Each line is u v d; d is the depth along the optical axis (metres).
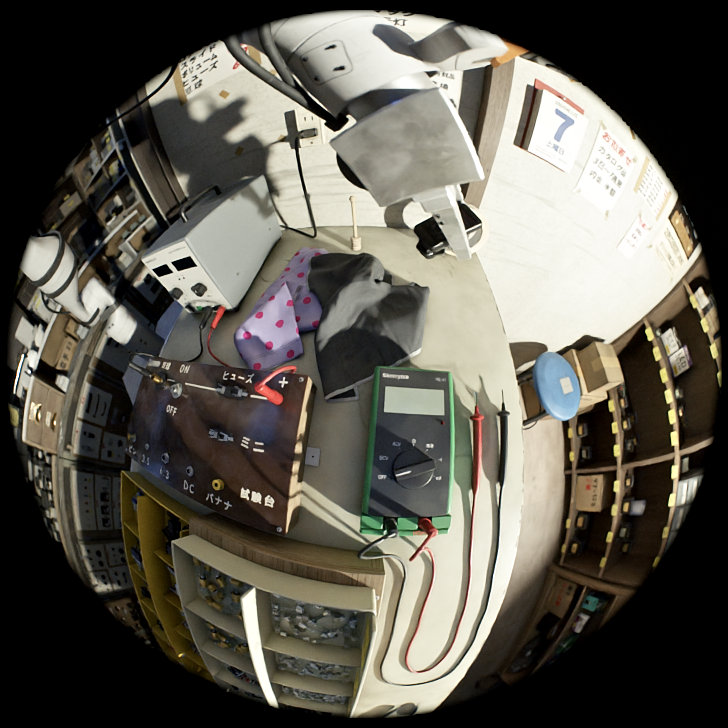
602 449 0.652
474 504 0.175
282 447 0.174
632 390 0.494
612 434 0.599
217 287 0.239
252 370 0.208
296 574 0.114
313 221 0.314
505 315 0.614
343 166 0.095
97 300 0.188
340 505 0.186
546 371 0.592
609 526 0.339
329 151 0.245
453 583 0.134
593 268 0.316
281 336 0.264
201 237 0.179
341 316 0.254
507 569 0.130
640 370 0.441
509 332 0.698
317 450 0.210
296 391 0.198
